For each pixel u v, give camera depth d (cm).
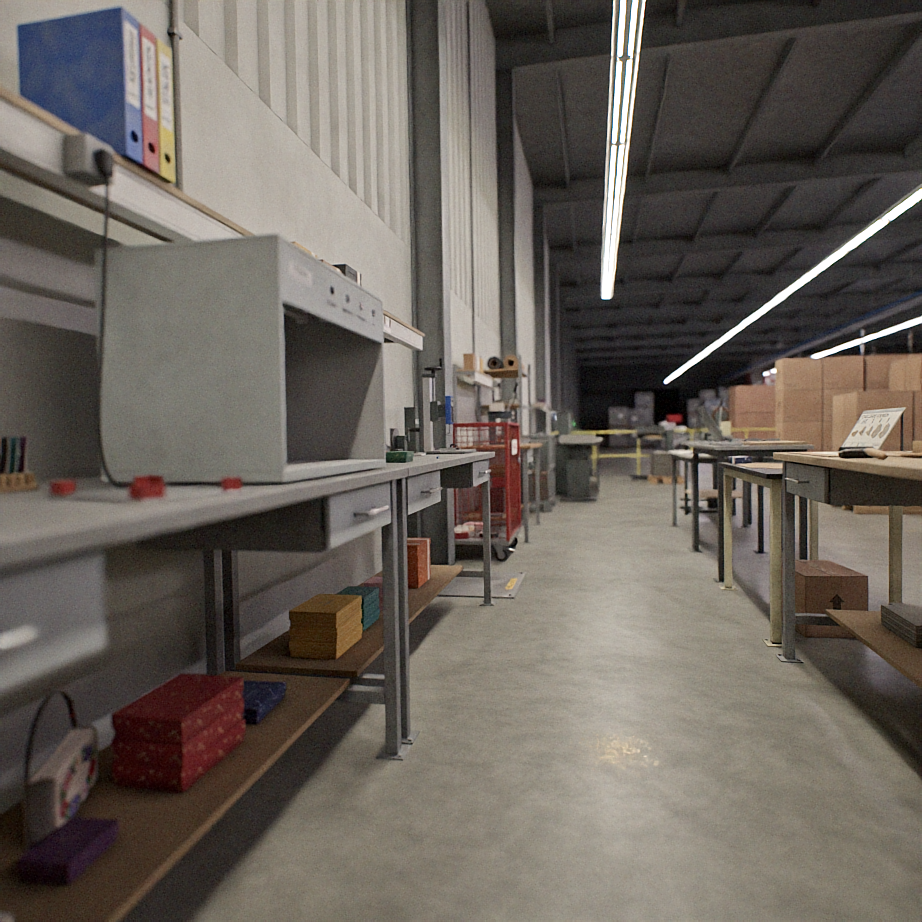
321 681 203.5
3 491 125.6
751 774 184.7
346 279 166.7
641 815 165.9
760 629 319.5
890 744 200.9
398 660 200.4
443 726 218.7
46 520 79.4
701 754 196.7
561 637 312.4
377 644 238.9
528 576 448.3
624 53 507.7
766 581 421.1
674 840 155.5
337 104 342.6
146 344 137.9
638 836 157.2
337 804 173.2
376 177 402.1
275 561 270.1
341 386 197.8
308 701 188.2
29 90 142.5
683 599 379.4
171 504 96.8
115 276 138.9
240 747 160.7
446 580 343.1
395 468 196.4
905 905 133.0
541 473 832.5
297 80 295.4
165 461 137.8
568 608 364.2
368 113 390.8
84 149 122.6
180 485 137.8
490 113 858.8
